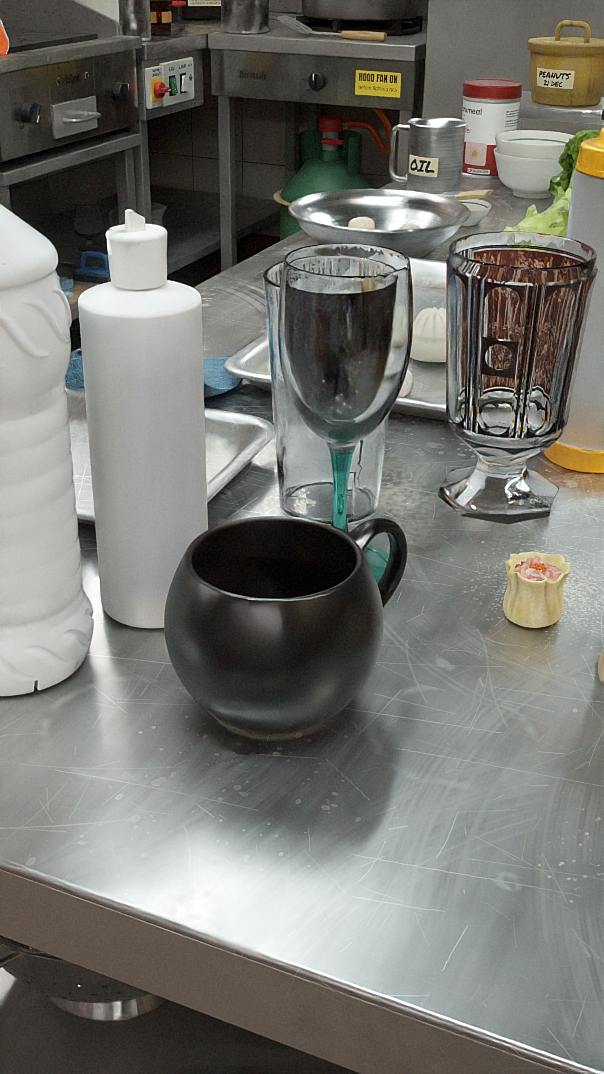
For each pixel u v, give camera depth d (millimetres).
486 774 564
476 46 3106
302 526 614
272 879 502
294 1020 474
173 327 592
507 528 785
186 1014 906
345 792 551
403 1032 451
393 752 578
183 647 563
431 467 868
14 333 524
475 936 476
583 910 489
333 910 487
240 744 582
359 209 1468
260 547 630
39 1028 893
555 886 500
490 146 1746
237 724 576
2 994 920
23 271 521
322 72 3311
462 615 689
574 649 659
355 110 4074
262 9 3359
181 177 4449
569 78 1809
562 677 635
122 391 602
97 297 597
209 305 1204
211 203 4231
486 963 464
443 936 476
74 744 580
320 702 562
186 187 4458
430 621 683
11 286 519
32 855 513
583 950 470
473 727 596
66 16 3146
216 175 4387
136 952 497
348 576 622
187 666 565
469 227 1504
